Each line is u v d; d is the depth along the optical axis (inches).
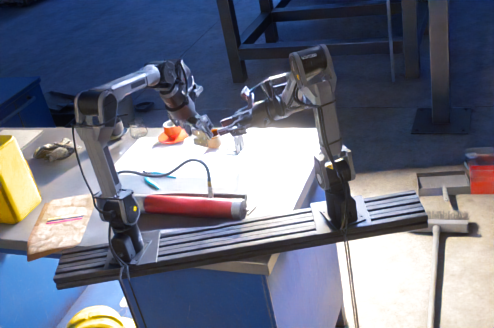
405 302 98.40
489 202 116.10
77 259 64.53
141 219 71.72
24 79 161.26
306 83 55.52
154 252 62.66
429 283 100.99
